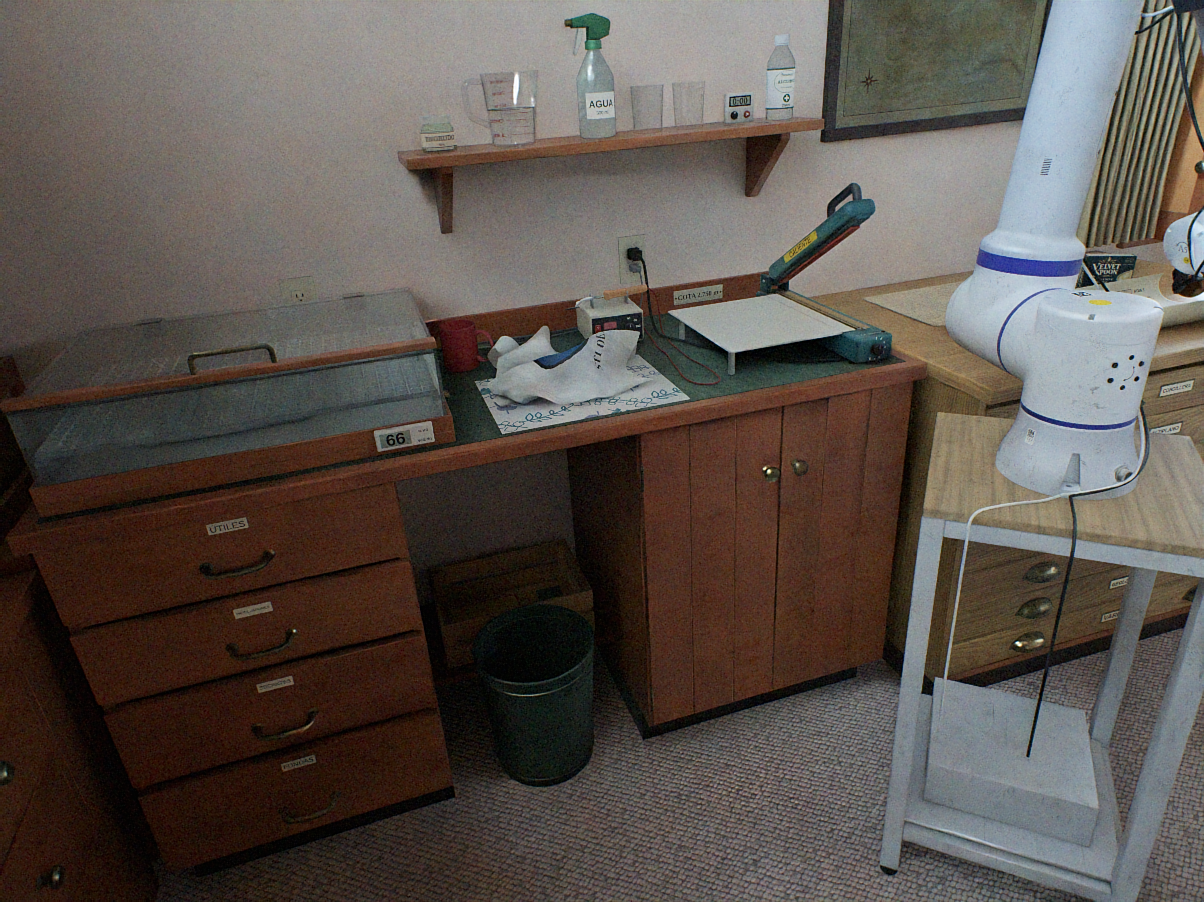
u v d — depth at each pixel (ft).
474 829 5.773
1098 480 4.051
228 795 5.120
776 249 6.997
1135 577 4.996
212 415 4.538
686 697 6.051
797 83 6.468
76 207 5.303
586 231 6.407
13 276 5.350
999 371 5.371
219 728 4.909
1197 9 3.591
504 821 5.816
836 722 6.467
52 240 5.335
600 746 6.386
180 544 4.382
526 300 6.478
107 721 4.663
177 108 5.256
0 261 5.296
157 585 4.433
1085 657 6.984
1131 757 6.022
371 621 4.942
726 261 6.893
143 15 5.021
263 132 5.453
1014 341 4.255
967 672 6.370
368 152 5.696
